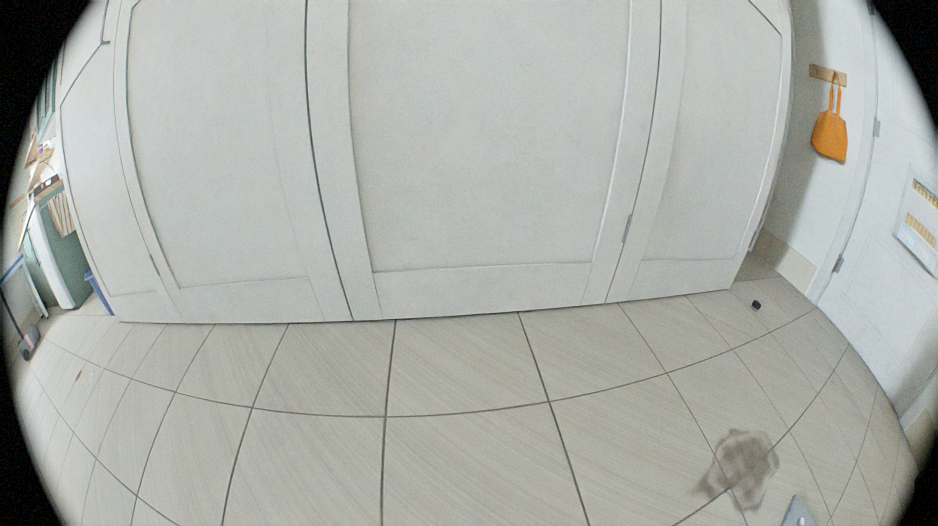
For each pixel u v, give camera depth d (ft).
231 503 0.767
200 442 0.974
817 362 1.461
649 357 1.832
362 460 1.198
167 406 1.052
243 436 1.134
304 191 1.397
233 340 1.747
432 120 1.330
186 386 1.261
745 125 1.403
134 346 1.337
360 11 0.876
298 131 1.184
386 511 0.991
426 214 1.655
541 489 1.123
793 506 0.531
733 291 2.609
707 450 1.146
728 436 1.178
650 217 1.845
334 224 1.559
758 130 1.419
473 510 1.036
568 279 2.082
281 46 0.856
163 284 1.454
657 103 1.325
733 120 1.387
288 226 1.523
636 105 1.337
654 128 1.432
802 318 2.113
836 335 1.719
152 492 0.496
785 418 1.124
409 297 1.970
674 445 1.229
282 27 0.785
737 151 1.557
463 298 2.045
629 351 1.892
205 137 1.011
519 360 1.837
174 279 1.472
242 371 1.522
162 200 1.098
